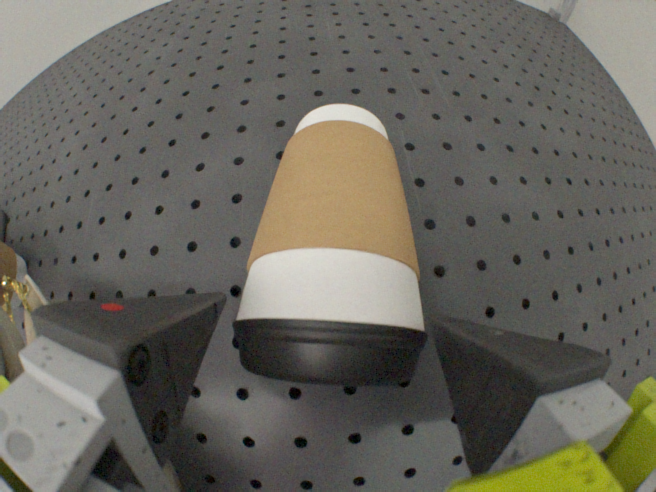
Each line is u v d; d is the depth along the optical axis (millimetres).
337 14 223
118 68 212
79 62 237
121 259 143
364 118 114
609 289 132
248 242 145
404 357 75
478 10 243
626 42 161
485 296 135
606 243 146
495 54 206
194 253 144
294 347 69
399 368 73
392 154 113
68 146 178
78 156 172
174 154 165
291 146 111
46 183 167
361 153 99
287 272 79
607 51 213
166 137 171
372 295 75
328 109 115
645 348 113
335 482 106
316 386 123
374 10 225
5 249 113
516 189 155
